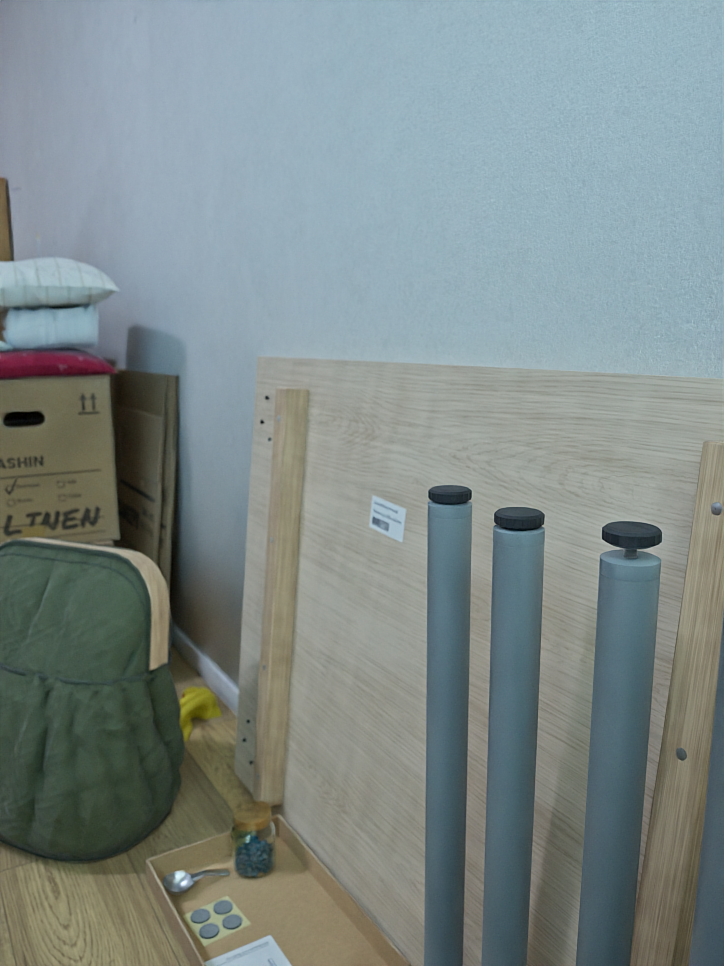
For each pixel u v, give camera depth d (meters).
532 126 0.823
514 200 0.859
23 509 1.746
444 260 0.978
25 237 3.856
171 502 1.971
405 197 1.036
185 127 1.730
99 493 1.820
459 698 0.744
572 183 0.784
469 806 0.922
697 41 0.646
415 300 1.041
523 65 0.824
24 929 1.138
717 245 0.653
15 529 1.745
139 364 2.247
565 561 0.789
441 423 0.967
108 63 2.234
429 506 0.721
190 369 1.861
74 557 1.346
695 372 0.686
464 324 0.957
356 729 1.147
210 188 1.635
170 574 2.190
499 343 0.906
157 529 1.986
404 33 0.999
